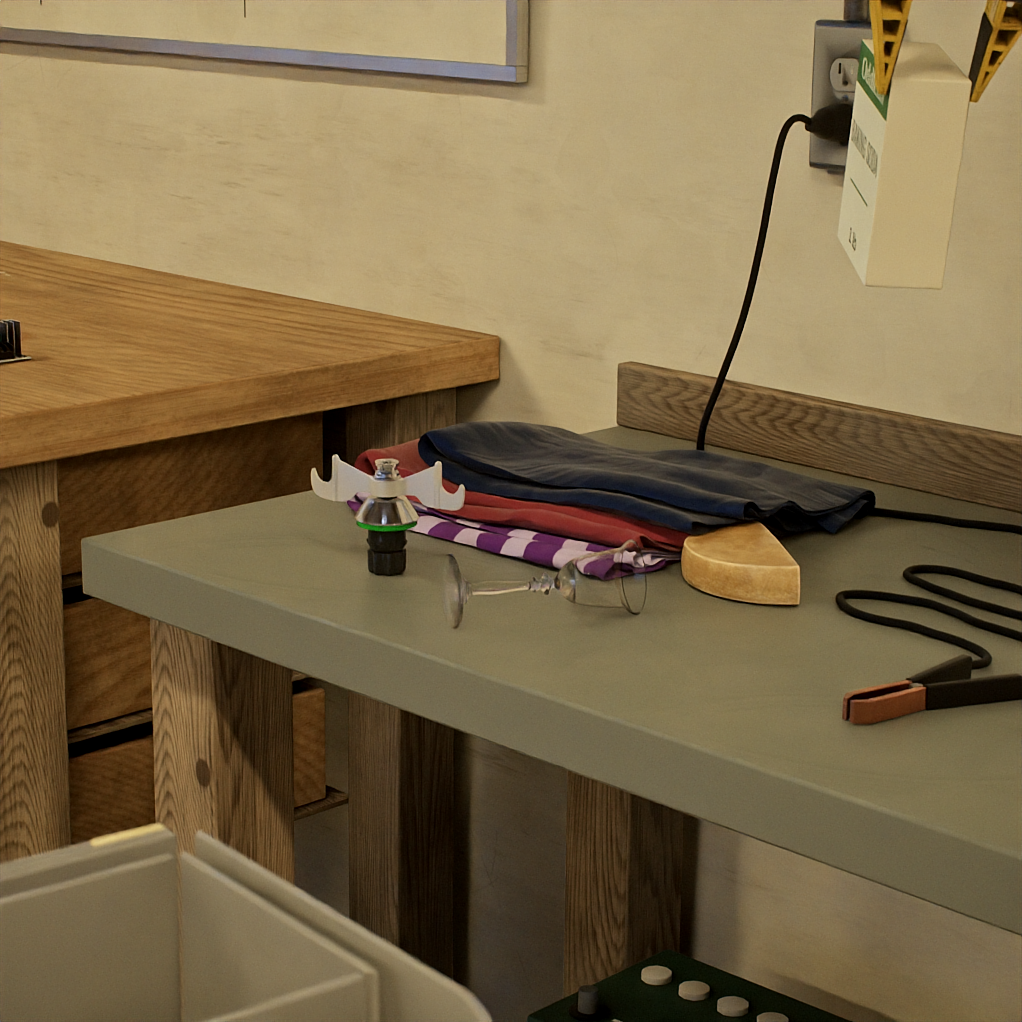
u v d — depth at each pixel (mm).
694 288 2128
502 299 2311
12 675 2017
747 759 1334
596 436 2149
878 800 1275
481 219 2314
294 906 589
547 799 2383
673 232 2135
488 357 2309
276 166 2530
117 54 2705
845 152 1954
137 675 2224
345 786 2621
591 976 2210
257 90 2532
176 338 2282
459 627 1574
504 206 2288
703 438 1952
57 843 2083
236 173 2582
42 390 2031
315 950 562
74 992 599
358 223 2448
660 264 2153
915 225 1307
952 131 1286
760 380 2090
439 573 1702
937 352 1947
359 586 1667
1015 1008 2000
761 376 2088
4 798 2034
